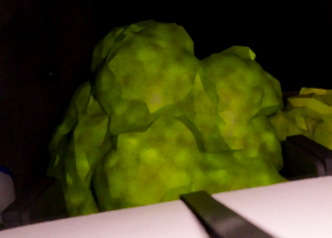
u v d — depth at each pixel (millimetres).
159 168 129
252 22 625
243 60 154
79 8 554
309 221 59
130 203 129
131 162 131
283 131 181
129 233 67
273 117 174
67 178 157
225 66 149
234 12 623
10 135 520
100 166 140
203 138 147
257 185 126
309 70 681
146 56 147
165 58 147
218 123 146
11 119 529
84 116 169
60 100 496
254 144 143
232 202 76
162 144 132
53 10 541
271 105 147
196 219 68
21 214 118
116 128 146
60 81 503
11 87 547
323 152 120
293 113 197
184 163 130
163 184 128
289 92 594
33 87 556
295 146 137
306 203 68
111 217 81
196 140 136
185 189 128
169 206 82
